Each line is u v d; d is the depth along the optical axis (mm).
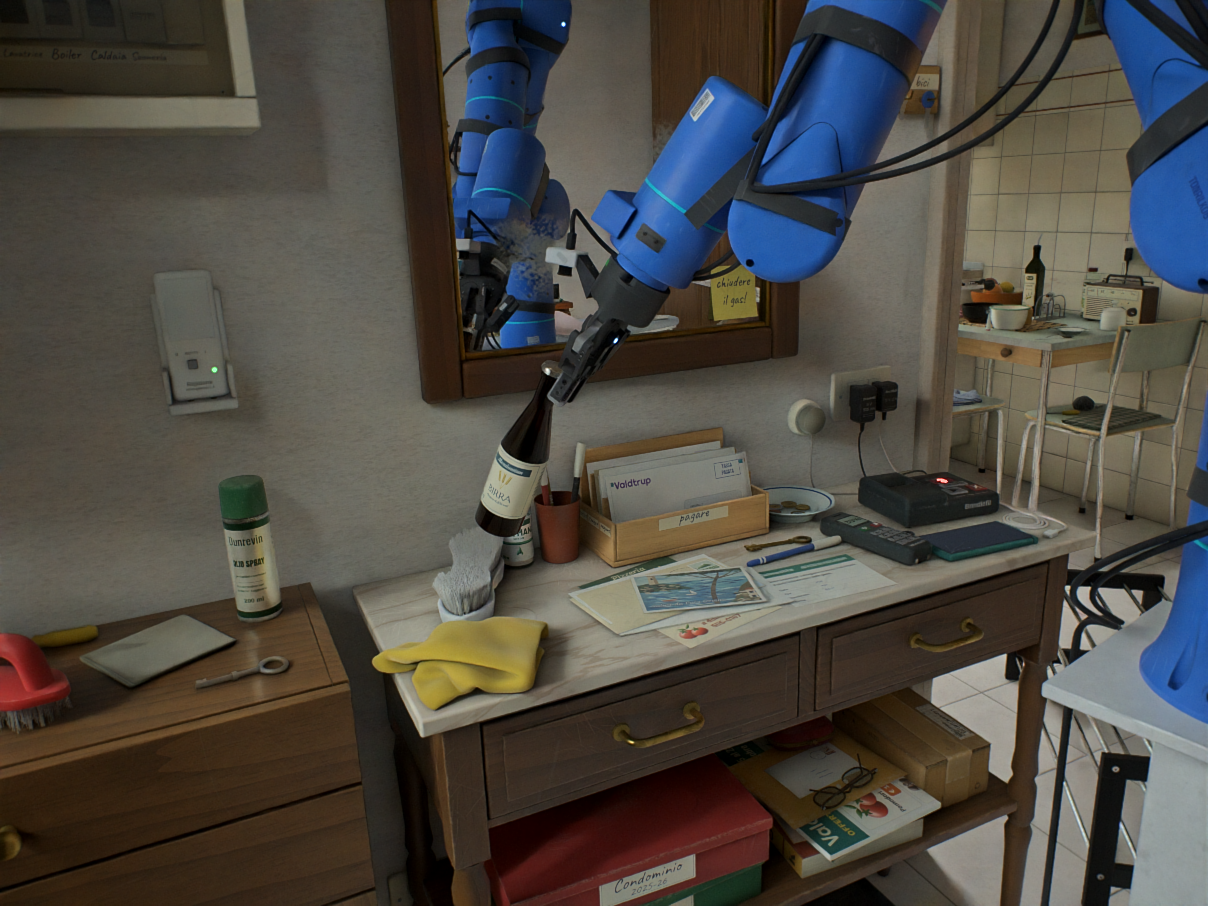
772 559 1181
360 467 1135
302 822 889
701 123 847
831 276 1385
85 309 965
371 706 1218
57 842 791
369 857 930
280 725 855
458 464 1191
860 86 706
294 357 1069
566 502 1235
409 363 1131
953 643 1135
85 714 847
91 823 800
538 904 1035
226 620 1030
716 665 1023
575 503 1186
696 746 1039
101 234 955
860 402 1408
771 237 746
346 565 1157
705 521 1228
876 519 1321
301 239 1042
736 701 1045
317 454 1108
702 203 855
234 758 843
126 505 1027
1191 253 553
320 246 1053
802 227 737
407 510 1175
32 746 799
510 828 1144
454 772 906
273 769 863
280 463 1091
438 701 869
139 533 1040
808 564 1171
